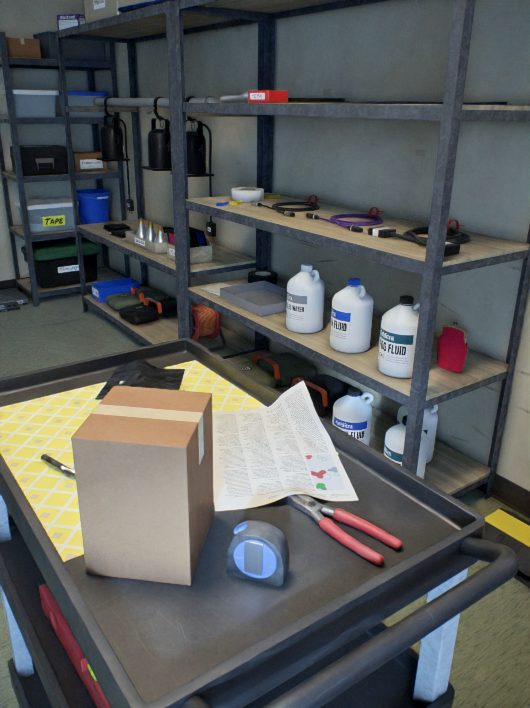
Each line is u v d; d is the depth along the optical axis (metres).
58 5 4.405
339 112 1.922
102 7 3.329
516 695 1.566
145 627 0.669
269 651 0.611
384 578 0.701
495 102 1.899
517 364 2.163
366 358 2.208
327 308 2.750
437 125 2.233
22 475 0.937
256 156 3.175
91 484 0.691
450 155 1.632
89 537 0.720
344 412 2.333
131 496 0.689
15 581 1.158
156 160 3.344
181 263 3.034
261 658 0.607
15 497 0.836
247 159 3.246
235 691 0.600
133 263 4.768
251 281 3.084
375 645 0.586
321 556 0.778
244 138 3.229
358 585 0.732
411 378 2.050
